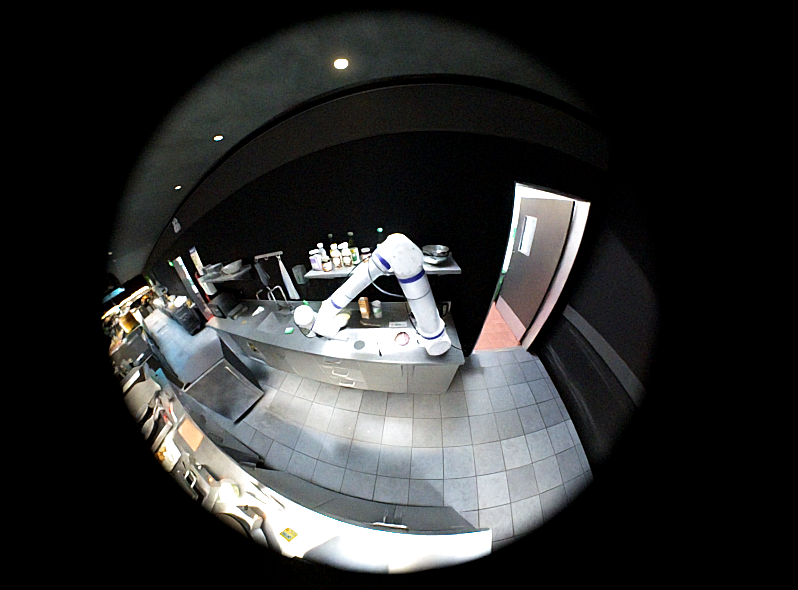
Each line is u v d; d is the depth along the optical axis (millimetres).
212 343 1231
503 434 930
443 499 580
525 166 690
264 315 1639
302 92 498
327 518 240
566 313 1121
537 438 754
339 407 1446
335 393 1602
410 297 688
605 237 598
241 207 1123
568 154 493
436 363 976
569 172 579
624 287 453
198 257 1592
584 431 500
